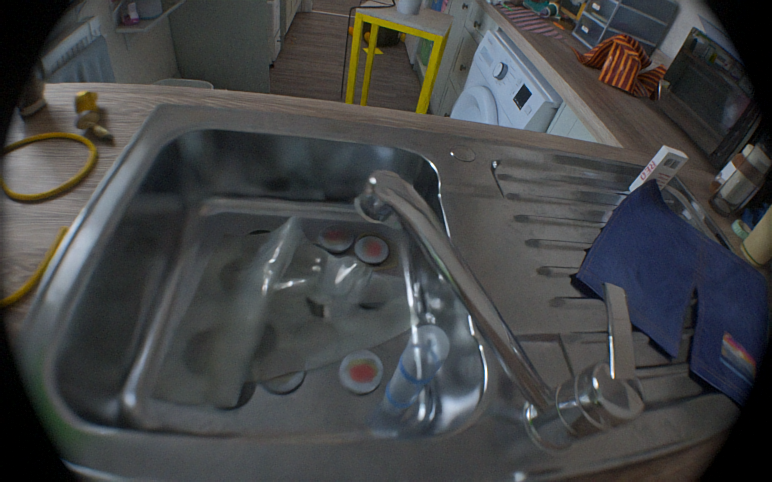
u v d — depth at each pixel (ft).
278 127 1.649
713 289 1.491
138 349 1.253
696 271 1.549
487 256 1.389
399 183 0.669
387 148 1.749
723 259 1.663
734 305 1.445
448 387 1.258
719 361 1.206
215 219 1.822
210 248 1.699
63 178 1.206
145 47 5.396
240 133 1.622
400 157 1.785
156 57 5.838
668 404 1.055
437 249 0.699
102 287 1.055
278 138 1.660
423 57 8.651
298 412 1.291
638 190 1.823
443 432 0.906
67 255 1.000
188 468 0.724
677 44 3.648
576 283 1.378
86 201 1.159
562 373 1.065
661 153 1.714
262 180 1.822
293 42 9.628
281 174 1.807
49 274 0.935
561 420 0.816
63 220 1.086
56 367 0.805
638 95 3.163
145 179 1.314
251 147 1.681
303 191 1.896
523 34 3.741
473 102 4.354
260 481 0.741
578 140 2.188
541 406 0.868
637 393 0.713
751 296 1.505
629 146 2.317
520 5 4.971
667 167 1.733
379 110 1.939
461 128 1.977
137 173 1.290
